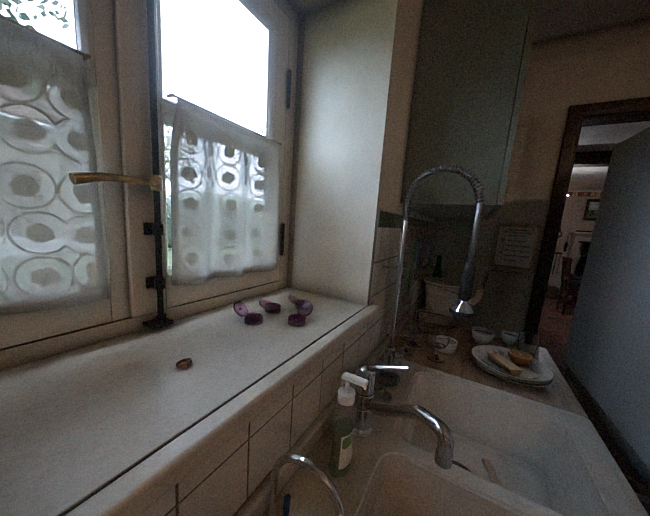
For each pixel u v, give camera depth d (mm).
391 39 709
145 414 325
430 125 915
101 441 283
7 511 214
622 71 1365
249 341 534
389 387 813
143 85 483
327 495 479
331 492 298
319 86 830
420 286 1699
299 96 870
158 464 262
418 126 935
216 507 359
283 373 432
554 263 6258
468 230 1793
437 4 867
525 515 471
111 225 481
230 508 385
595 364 1034
